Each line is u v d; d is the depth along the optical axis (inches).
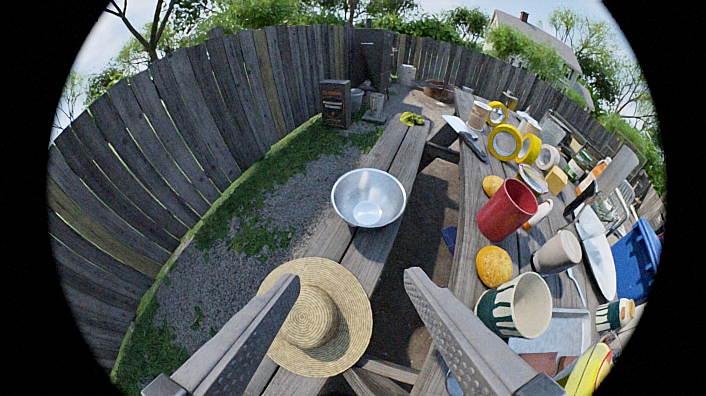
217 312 26.67
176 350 16.38
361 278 20.08
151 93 17.18
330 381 20.32
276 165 60.15
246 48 34.51
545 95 84.65
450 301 2.35
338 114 71.08
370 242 23.39
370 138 71.26
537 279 4.67
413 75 125.97
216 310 26.94
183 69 21.84
